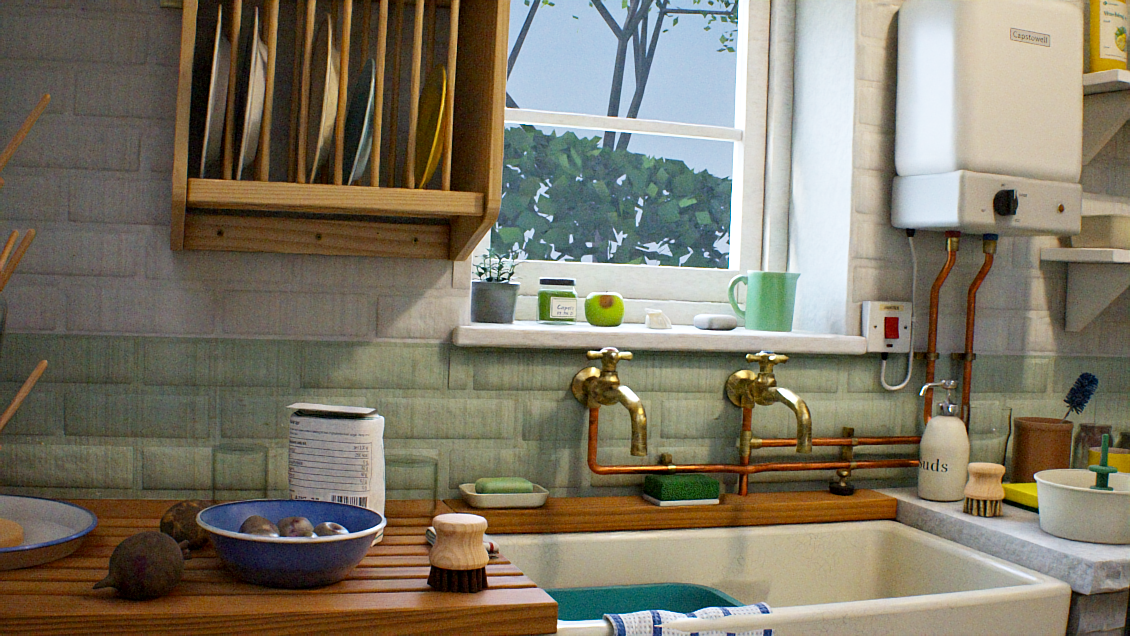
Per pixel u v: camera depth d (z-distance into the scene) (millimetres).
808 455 2030
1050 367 2192
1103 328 2228
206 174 1695
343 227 1739
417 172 1696
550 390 1880
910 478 2103
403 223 1767
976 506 1832
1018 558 1678
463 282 1824
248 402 1731
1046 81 1892
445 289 1819
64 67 1620
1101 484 1704
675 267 2195
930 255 2087
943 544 1799
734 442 1986
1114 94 2062
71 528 1444
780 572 1891
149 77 1658
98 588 1157
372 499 1488
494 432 1853
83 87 1628
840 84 2067
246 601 1212
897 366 2077
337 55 1563
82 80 1627
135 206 1663
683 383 1948
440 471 1831
